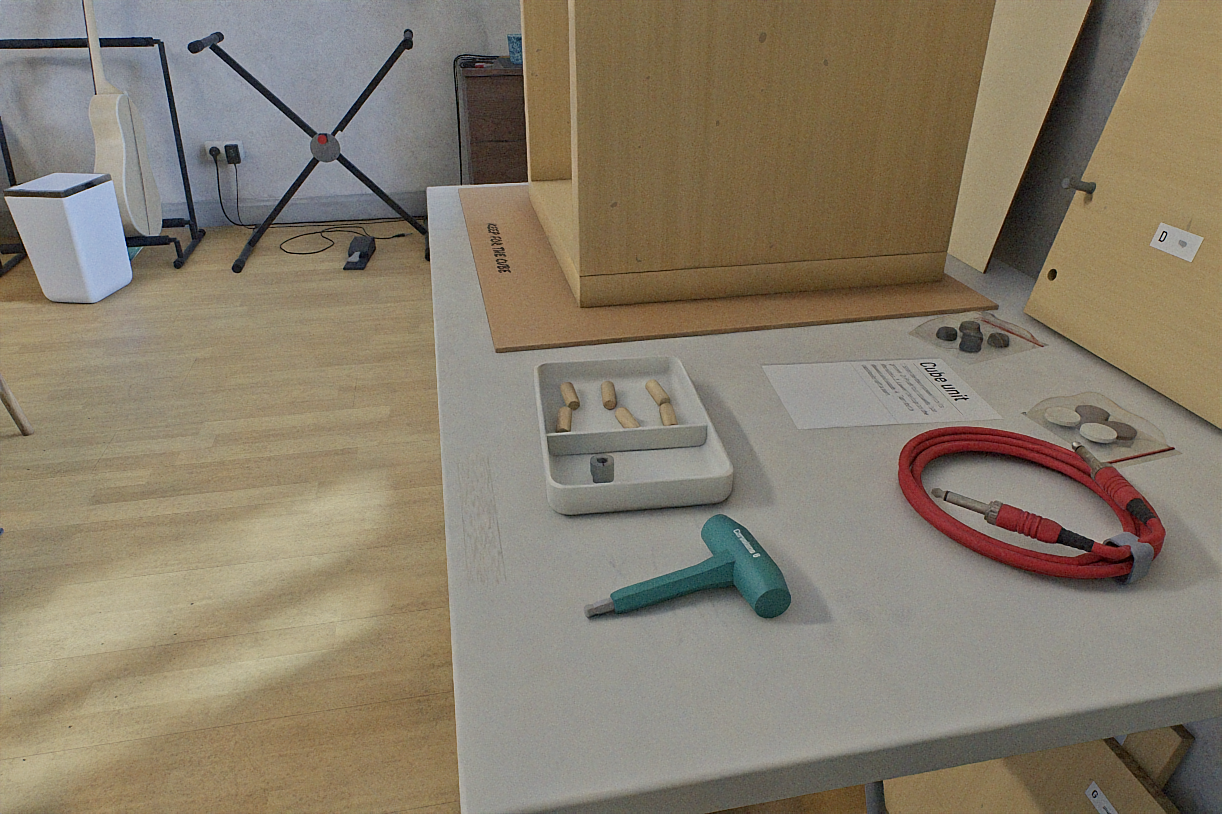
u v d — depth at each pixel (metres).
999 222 0.851
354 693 1.288
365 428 2.002
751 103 0.716
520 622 0.417
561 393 0.624
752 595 0.414
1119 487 0.474
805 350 0.702
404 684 1.304
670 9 0.669
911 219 0.797
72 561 1.565
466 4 3.285
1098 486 0.505
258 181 3.427
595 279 0.760
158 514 1.695
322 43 3.247
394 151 3.480
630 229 0.745
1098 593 0.437
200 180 3.382
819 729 0.360
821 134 0.741
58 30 3.057
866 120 0.743
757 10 0.682
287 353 2.373
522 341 0.704
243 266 2.980
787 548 0.469
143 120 3.244
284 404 2.107
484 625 0.415
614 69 0.681
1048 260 0.737
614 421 0.587
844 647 0.403
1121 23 0.754
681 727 0.361
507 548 0.469
